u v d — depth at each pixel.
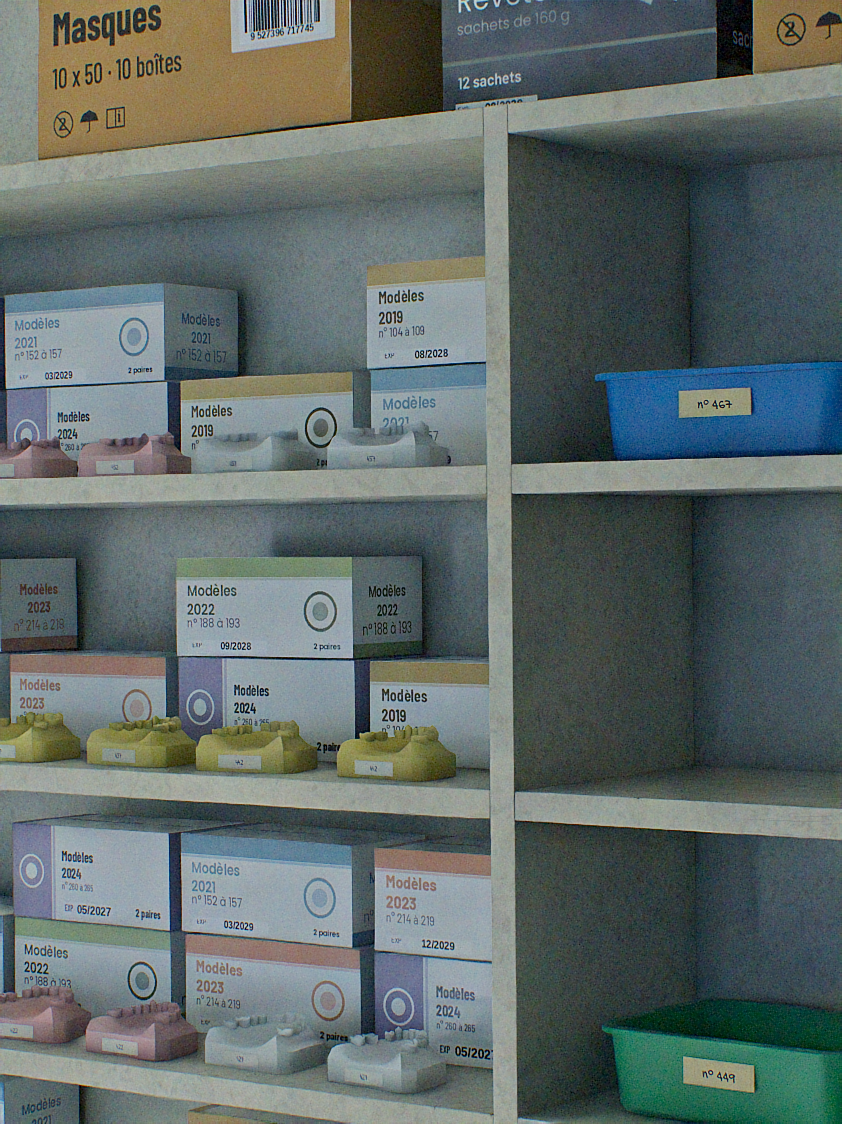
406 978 1.899
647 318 1.836
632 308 1.821
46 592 2.167
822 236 1.824
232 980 1.994
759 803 1.610
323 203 2.044
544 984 1.732
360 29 1.783
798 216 1.834
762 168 1.849
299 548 2.081
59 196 1.987
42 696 2.096
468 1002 1.871
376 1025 1.914
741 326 1.860
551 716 1.740
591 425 1.779
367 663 1.939
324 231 2.063
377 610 1.955
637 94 1.648
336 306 2.058
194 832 2.025
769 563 1.850
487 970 1.862
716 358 1.871
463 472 1.724
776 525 1.846
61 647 2.181
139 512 2.173
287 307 2.085
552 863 1.740
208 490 1.844
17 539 2.249
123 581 2.183
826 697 1.826
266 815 2.102
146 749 1.915
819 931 1.831
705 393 1.661
